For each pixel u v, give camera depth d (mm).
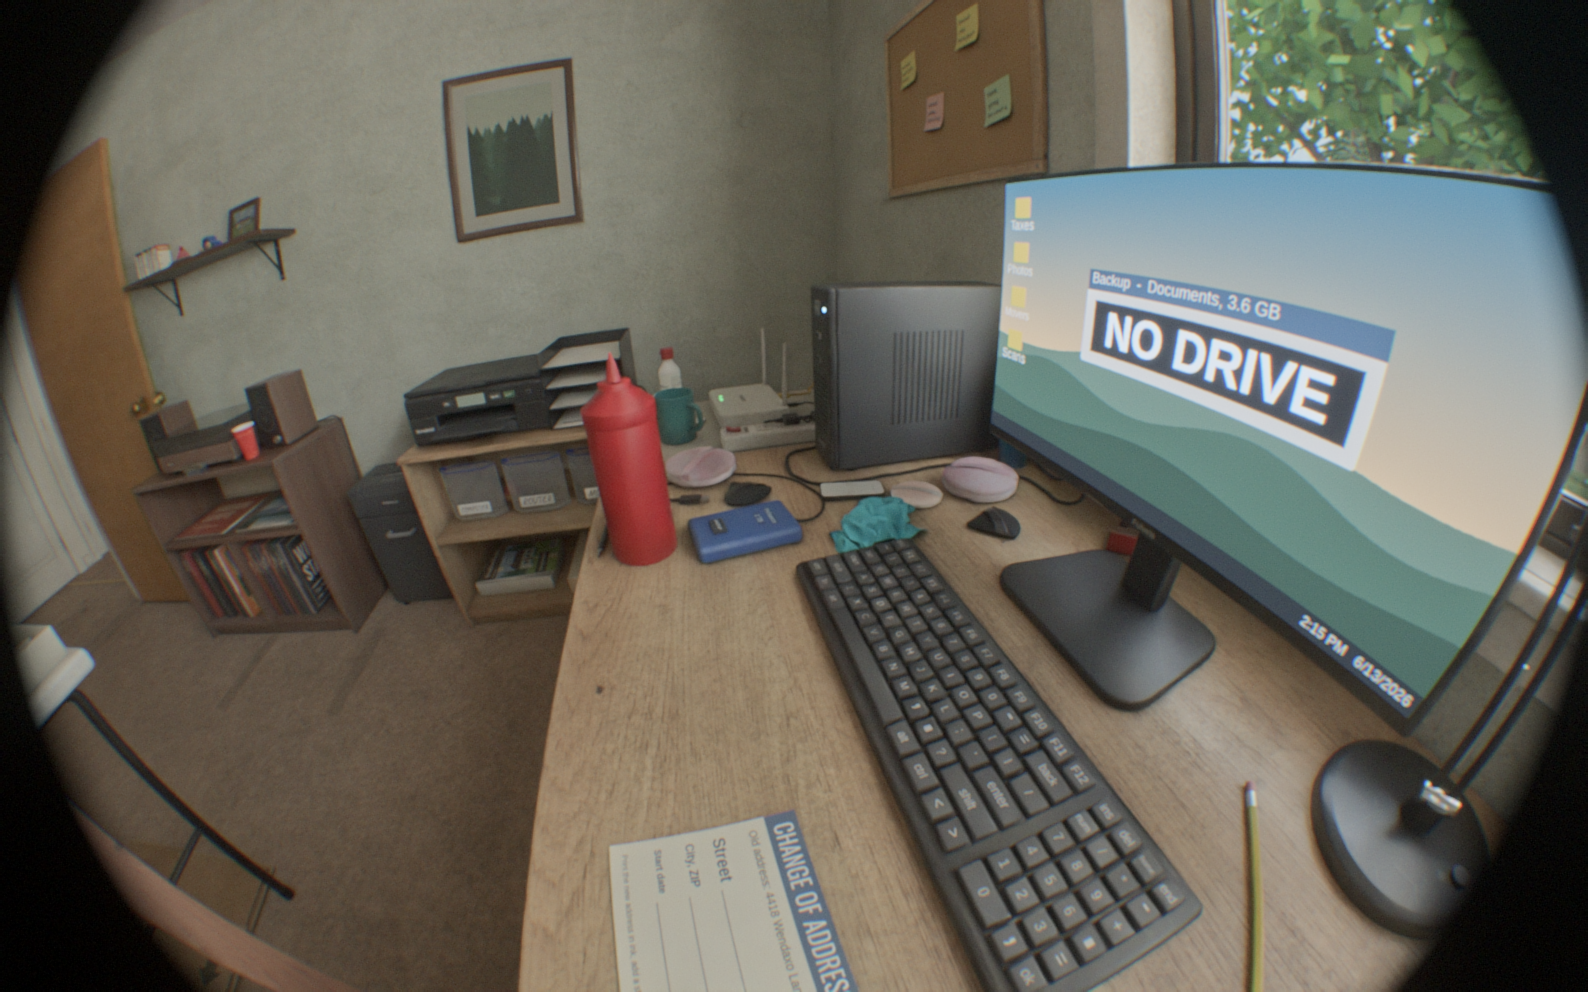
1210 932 163
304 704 1048
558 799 287
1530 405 93
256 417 1121
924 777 286
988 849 238
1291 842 192
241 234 1012
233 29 761
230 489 1386
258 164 1018
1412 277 146
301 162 1078
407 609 1512
